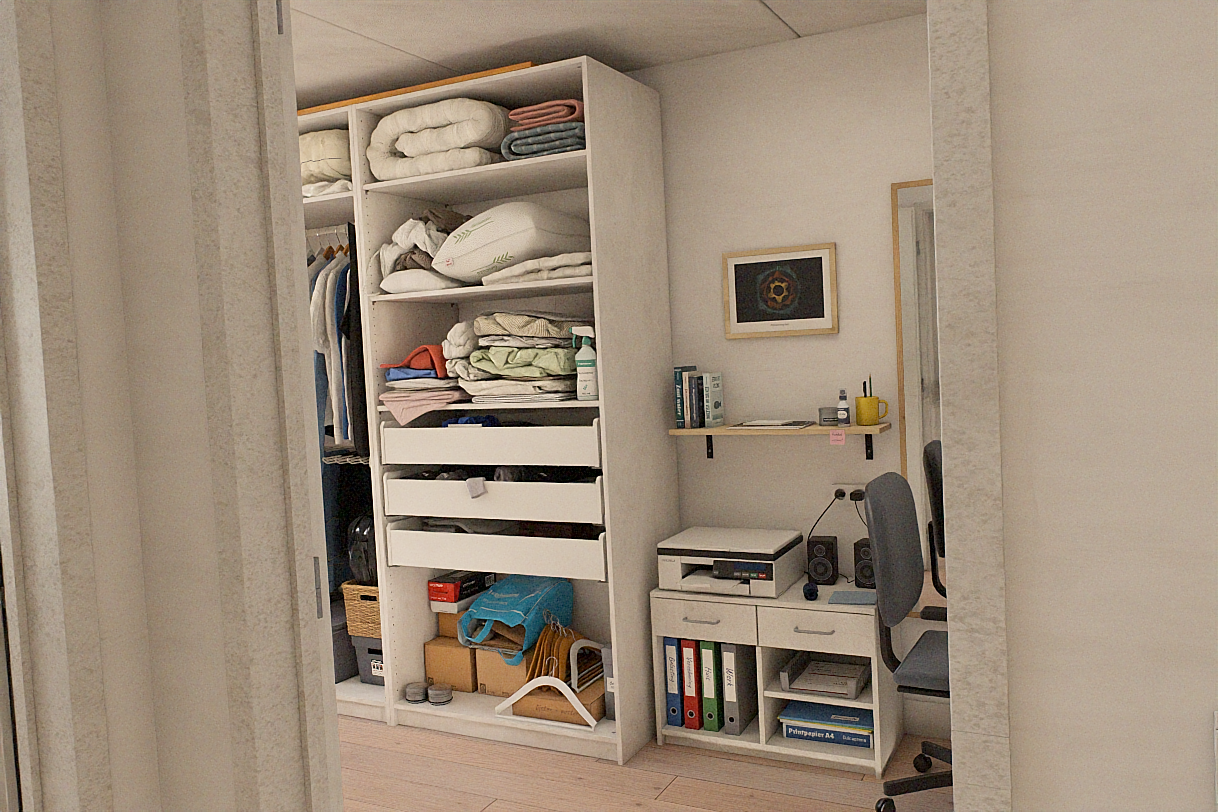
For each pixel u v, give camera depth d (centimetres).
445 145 349.1
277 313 124.6
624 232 338.9
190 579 126.1
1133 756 76.8
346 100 362.7
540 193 394.1
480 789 316.0
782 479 358.5
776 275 352.2
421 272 356.8
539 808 300.8
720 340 365.8
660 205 366.6
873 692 307.4
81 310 123.3
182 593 127.0
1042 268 77.4
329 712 137.4
